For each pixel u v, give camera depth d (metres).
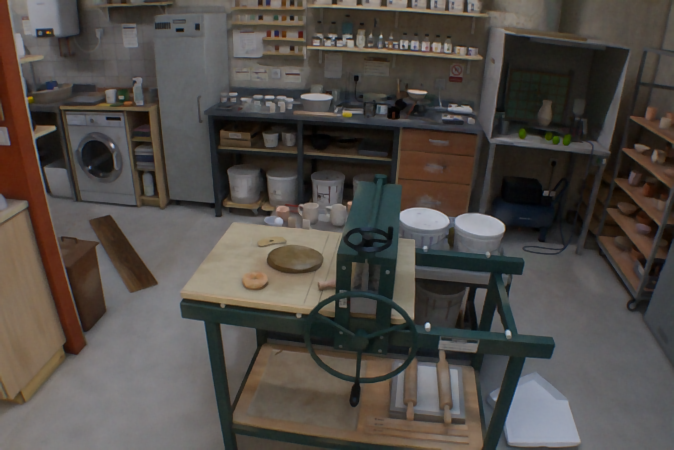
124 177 3.950
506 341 1.390
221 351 1.590
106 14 3.900
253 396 1.880
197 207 4.104
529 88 3.645
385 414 1.825
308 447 1.953
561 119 3.714
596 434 2.016
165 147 3.867
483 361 2.478
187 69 3.550
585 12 3.410
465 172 3.474
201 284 1.531
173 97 3.665
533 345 1.384
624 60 2.982
